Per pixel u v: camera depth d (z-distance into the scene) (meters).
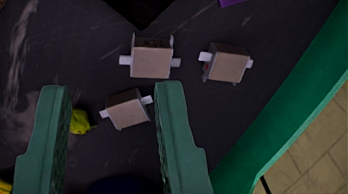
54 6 0.301
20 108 0.386
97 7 0.311
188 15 0.334
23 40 0.321
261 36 0.366
